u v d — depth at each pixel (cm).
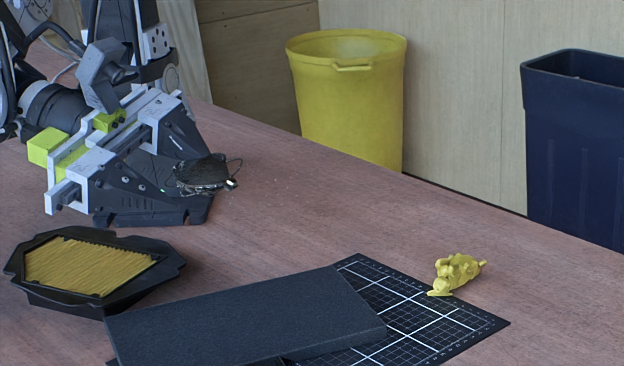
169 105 84.7
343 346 82.1
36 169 120.9
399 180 117.8
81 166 75.6
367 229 105.0
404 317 87.4
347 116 351.9
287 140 130.7
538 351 82.7
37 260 92.9
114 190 76.4
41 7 79.7
